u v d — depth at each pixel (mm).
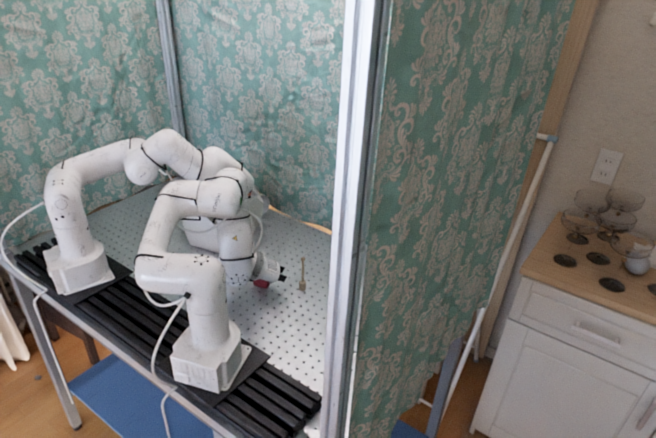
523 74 848
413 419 2010
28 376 2136
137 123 1719
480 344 2254
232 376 1033
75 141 1551
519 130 928
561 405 1619
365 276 561
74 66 1468
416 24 446
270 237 1583
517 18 689
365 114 465
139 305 1233
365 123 471
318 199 1600
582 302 1419
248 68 1534
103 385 1831
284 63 1422
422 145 573
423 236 677
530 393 1674
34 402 2025
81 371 2168
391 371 813
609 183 1668
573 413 1604
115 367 1905
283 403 998
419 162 585
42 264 1363
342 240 564
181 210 1038
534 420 1715
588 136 1649
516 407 1739
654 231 1653
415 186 603
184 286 913
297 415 976
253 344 1187
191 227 1469
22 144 1415
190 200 1033
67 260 1245
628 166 1616
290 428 964
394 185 538
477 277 1122
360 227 555
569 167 1729
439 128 584
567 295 1438
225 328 1003
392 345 769
